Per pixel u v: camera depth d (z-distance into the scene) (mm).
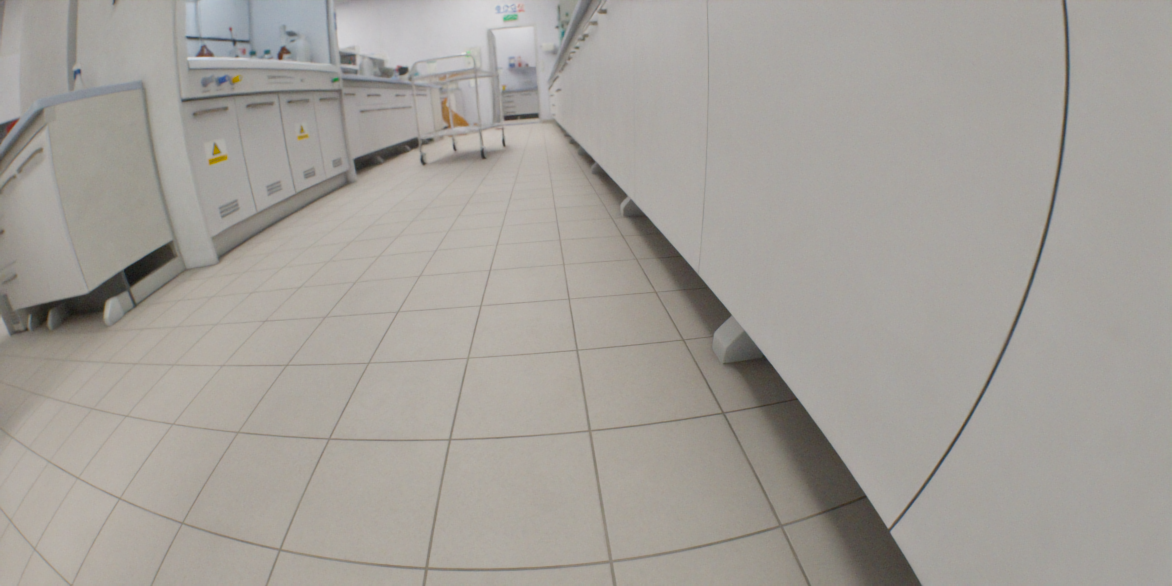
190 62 994
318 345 753
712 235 534
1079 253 81
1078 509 63
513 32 10108
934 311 182
